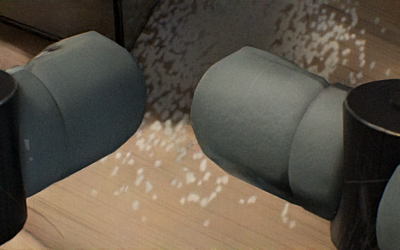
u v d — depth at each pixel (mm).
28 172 88
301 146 86
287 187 90
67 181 279
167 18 313
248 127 91
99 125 96
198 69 302
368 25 315
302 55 307
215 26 311
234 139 93
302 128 86
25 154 87
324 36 311
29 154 87
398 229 74
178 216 274
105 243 268
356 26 315
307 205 89
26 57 303
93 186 278
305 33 312
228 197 278
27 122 87
